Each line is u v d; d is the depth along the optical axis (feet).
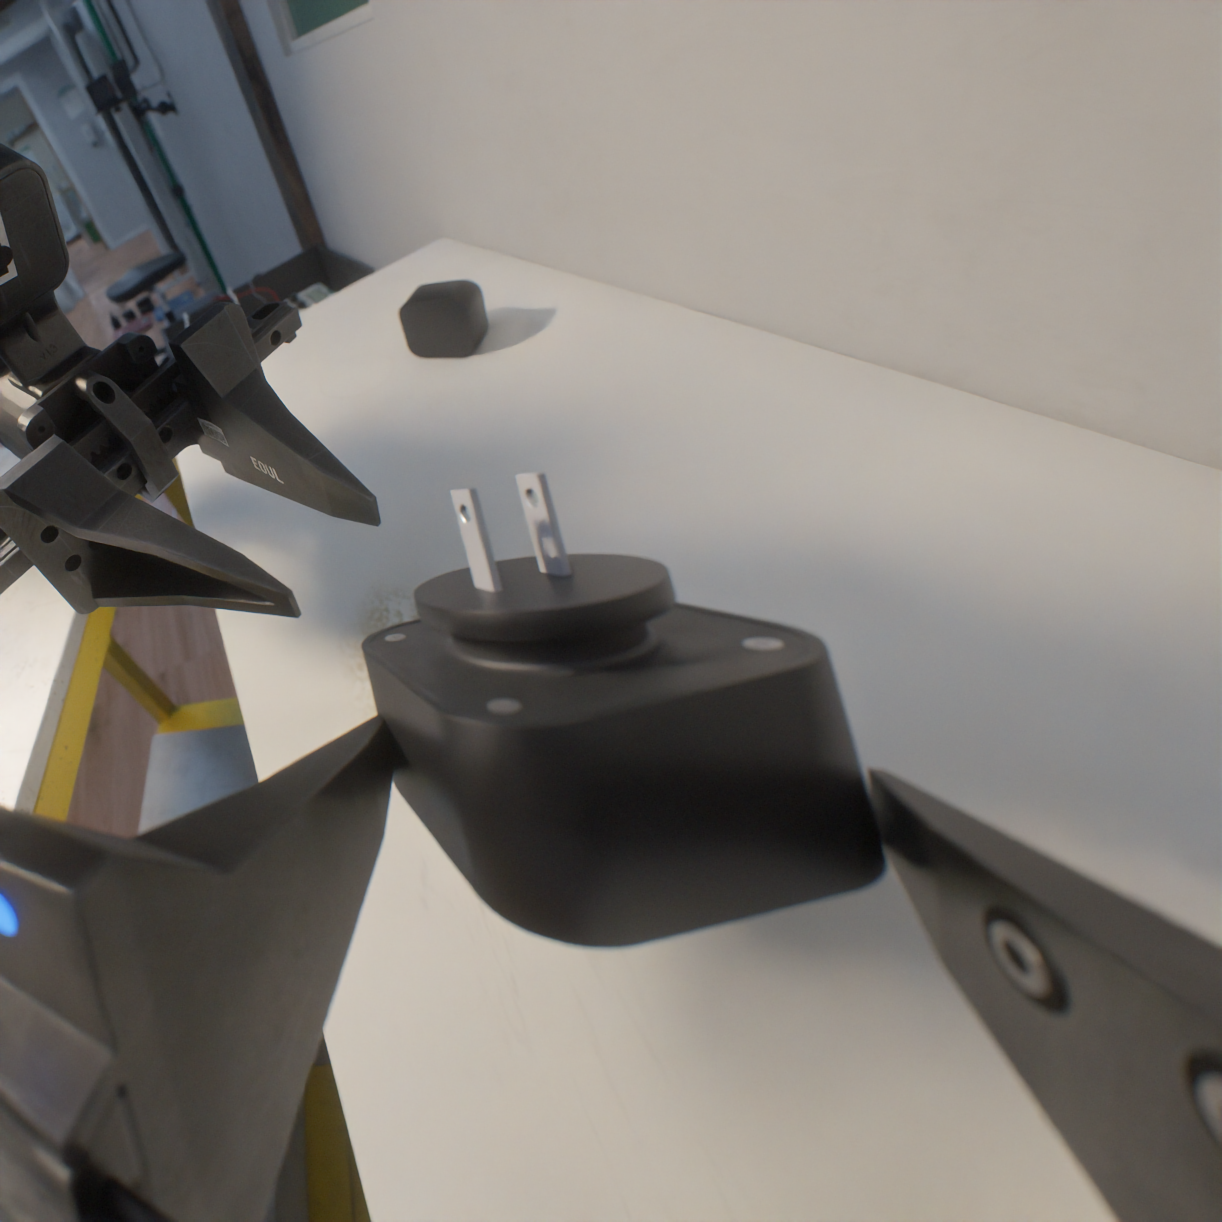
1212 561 0.532
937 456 0.732
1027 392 0.718
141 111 6.291
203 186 7.325
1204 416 0.580
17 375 0.625
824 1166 0.406
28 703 1.148
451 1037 0.559
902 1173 0.388
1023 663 0.551
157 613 5.289
